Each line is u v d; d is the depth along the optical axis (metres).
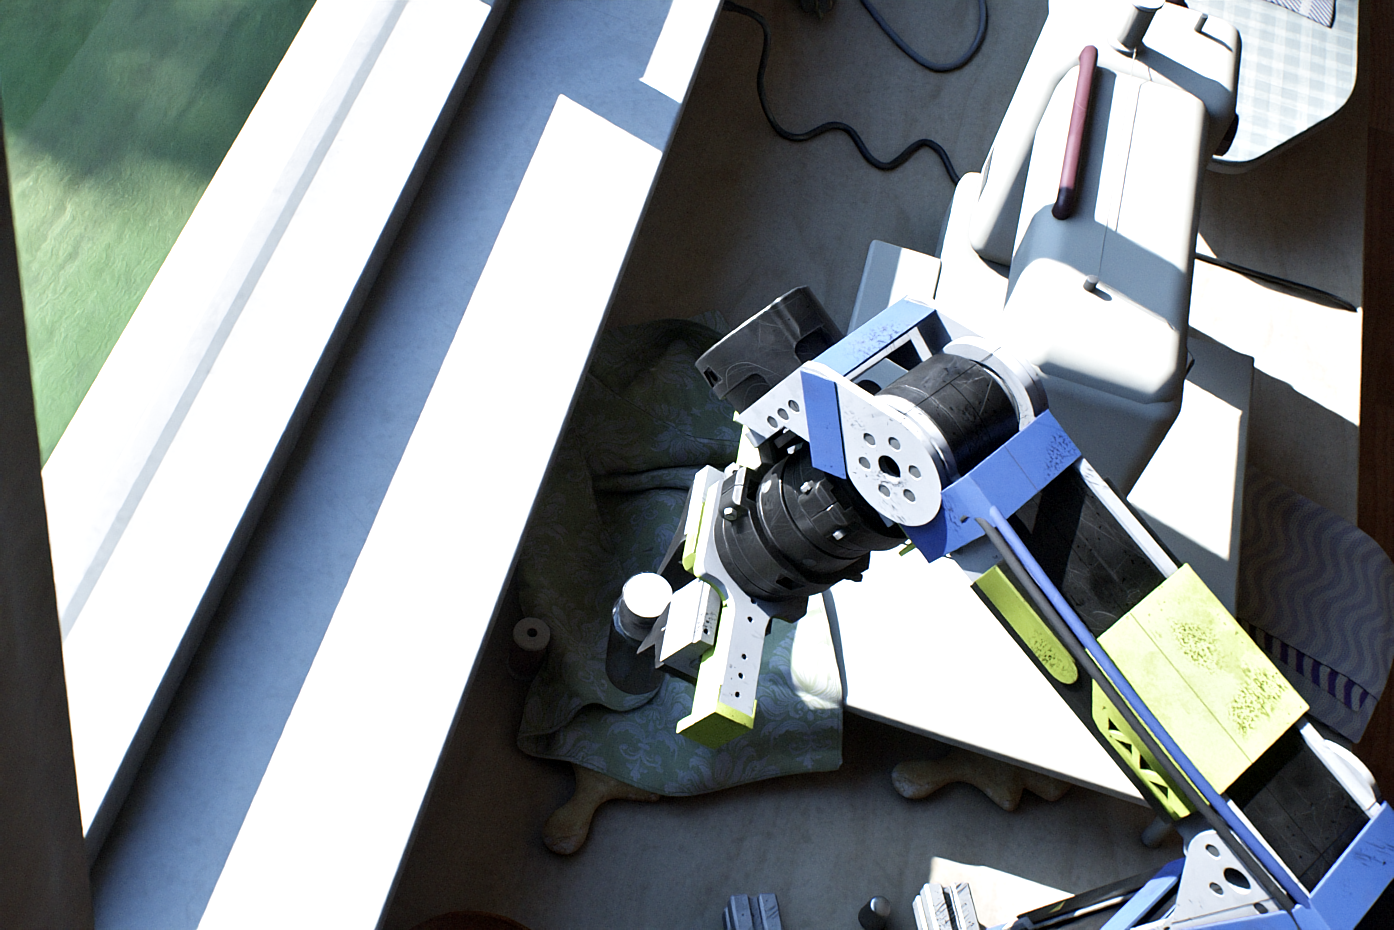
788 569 0.889
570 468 1.414
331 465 1.163
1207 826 0.765
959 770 1.321
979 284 1.516
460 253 1.283
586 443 1.422
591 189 1.339
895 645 1.298
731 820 1.287
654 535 1.354
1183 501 1.414
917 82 1.770
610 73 1.413
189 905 0.985
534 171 1.340
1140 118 1.334
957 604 1.326
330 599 1.107
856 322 1.470
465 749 1.287
